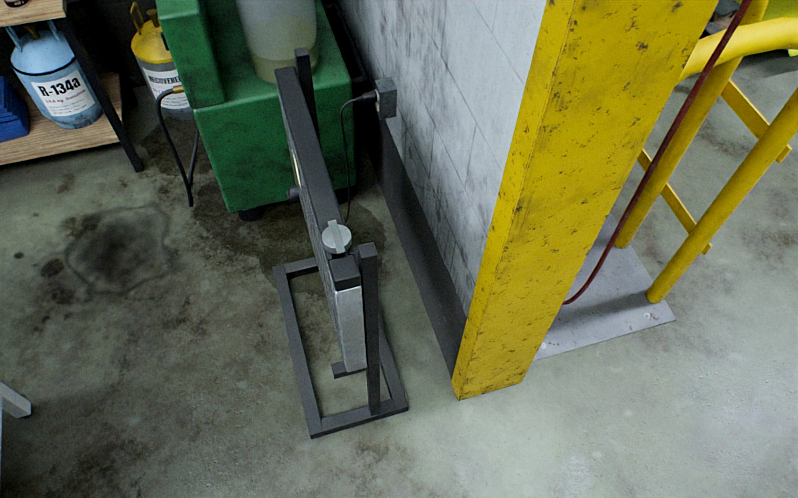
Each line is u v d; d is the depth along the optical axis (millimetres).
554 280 1337
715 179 2379
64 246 2163
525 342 1610
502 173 1077
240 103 1714
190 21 1466
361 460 1766
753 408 1868
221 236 2196
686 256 1822
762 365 1947
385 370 1878
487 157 1131
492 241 1202
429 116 1443
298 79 1397
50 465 1746
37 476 1729
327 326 2003
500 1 918
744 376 1926
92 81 1979
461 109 1208
